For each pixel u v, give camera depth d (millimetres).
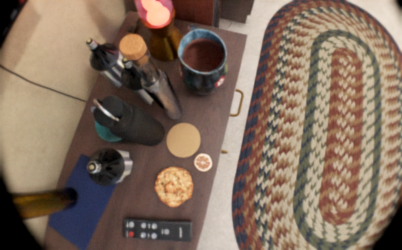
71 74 559
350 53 1241
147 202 487
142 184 500
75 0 492
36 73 434
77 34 540
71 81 566
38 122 472
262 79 1185
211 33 434
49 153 532
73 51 543
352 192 993
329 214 963
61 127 565
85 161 512
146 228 451
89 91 665
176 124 545
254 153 1062
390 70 1210
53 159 553
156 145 529
